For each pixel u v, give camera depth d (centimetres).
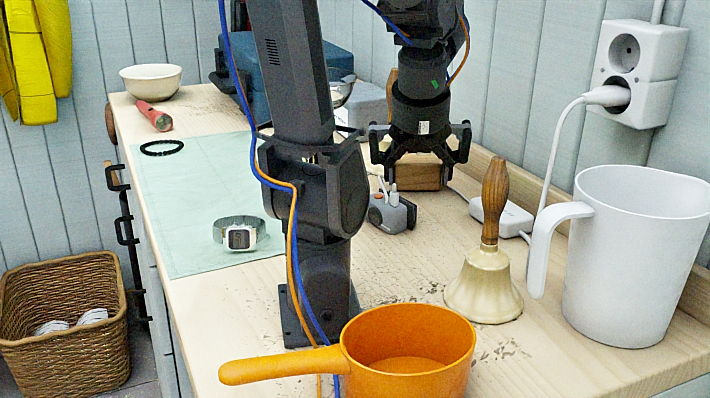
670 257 49.9
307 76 45.3
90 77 175.3
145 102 117.9
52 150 178.9
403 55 69.3
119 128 110.4
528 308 60.6
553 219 50.6
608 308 53.6
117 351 168.5
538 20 74.3
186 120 114.9
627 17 62.2
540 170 78.7
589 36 67.3
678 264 50.6
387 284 64.3
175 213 78.7
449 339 51.2
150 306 123.8
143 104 116.7
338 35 132.0
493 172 54.9
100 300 199.9
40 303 192.1
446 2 64.3
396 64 109.8
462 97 92.2
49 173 181.2
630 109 59.0
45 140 177.3
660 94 58.0
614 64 60.6
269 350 54.3
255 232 69.3
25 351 155.4
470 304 58.7
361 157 52.6
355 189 52.4
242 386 50.1
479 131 89.7
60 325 190.9
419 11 62.5
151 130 109.3
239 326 57.4
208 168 92.8
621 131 65.4
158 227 75.2
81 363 164.3
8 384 174.8
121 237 116.8
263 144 52.5
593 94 58.7
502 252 59.4
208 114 118.5
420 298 61.9
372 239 73.2
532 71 77.0
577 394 49.7
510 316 58.4
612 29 59.4
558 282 65.0
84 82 175.2
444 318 50.9
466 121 78.6
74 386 167.0
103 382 170.7
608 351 54.7
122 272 204.1
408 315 51.7
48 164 180.1
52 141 177.9
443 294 62.1
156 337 122.8
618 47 60.7
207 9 181.5
